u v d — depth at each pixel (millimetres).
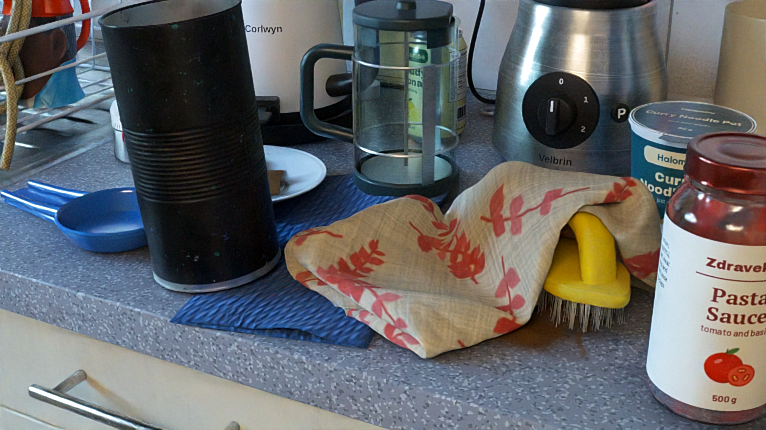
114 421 756
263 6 983
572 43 867
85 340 805
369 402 626
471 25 1173
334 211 854
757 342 535
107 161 983
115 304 709
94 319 726
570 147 887
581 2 864
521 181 693
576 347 648
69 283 738
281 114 1018
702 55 1058
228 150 681
